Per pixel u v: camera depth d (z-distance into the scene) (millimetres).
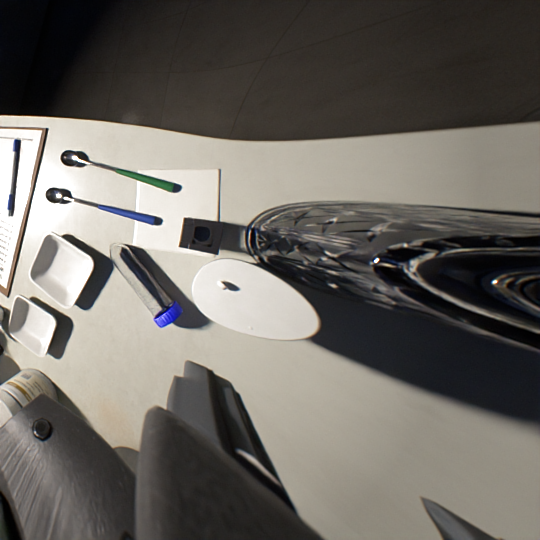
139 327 241
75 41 1339
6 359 400
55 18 1465
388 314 145
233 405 52
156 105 994
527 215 133
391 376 146
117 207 278
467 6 595
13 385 301
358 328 149
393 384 146
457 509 145
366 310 148
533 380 134
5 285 404
